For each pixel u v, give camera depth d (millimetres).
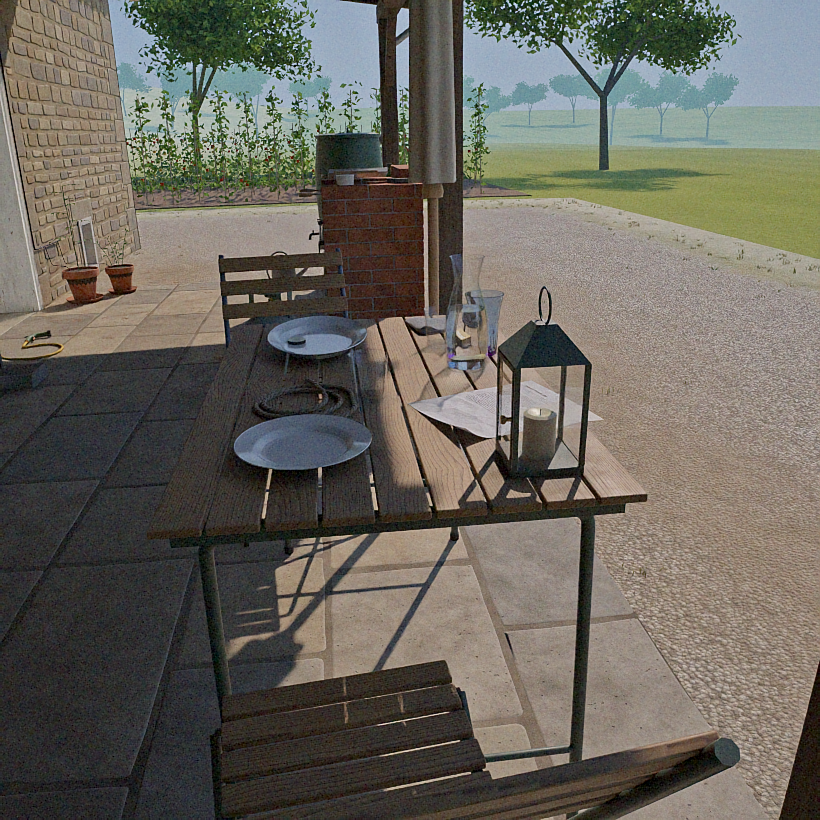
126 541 2264
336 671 1693
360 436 1155
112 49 7788
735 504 2404
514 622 1851
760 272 6373
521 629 1826
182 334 4704
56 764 1434
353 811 412
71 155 6389
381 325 1904
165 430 3136
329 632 1832
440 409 1311
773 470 2639
